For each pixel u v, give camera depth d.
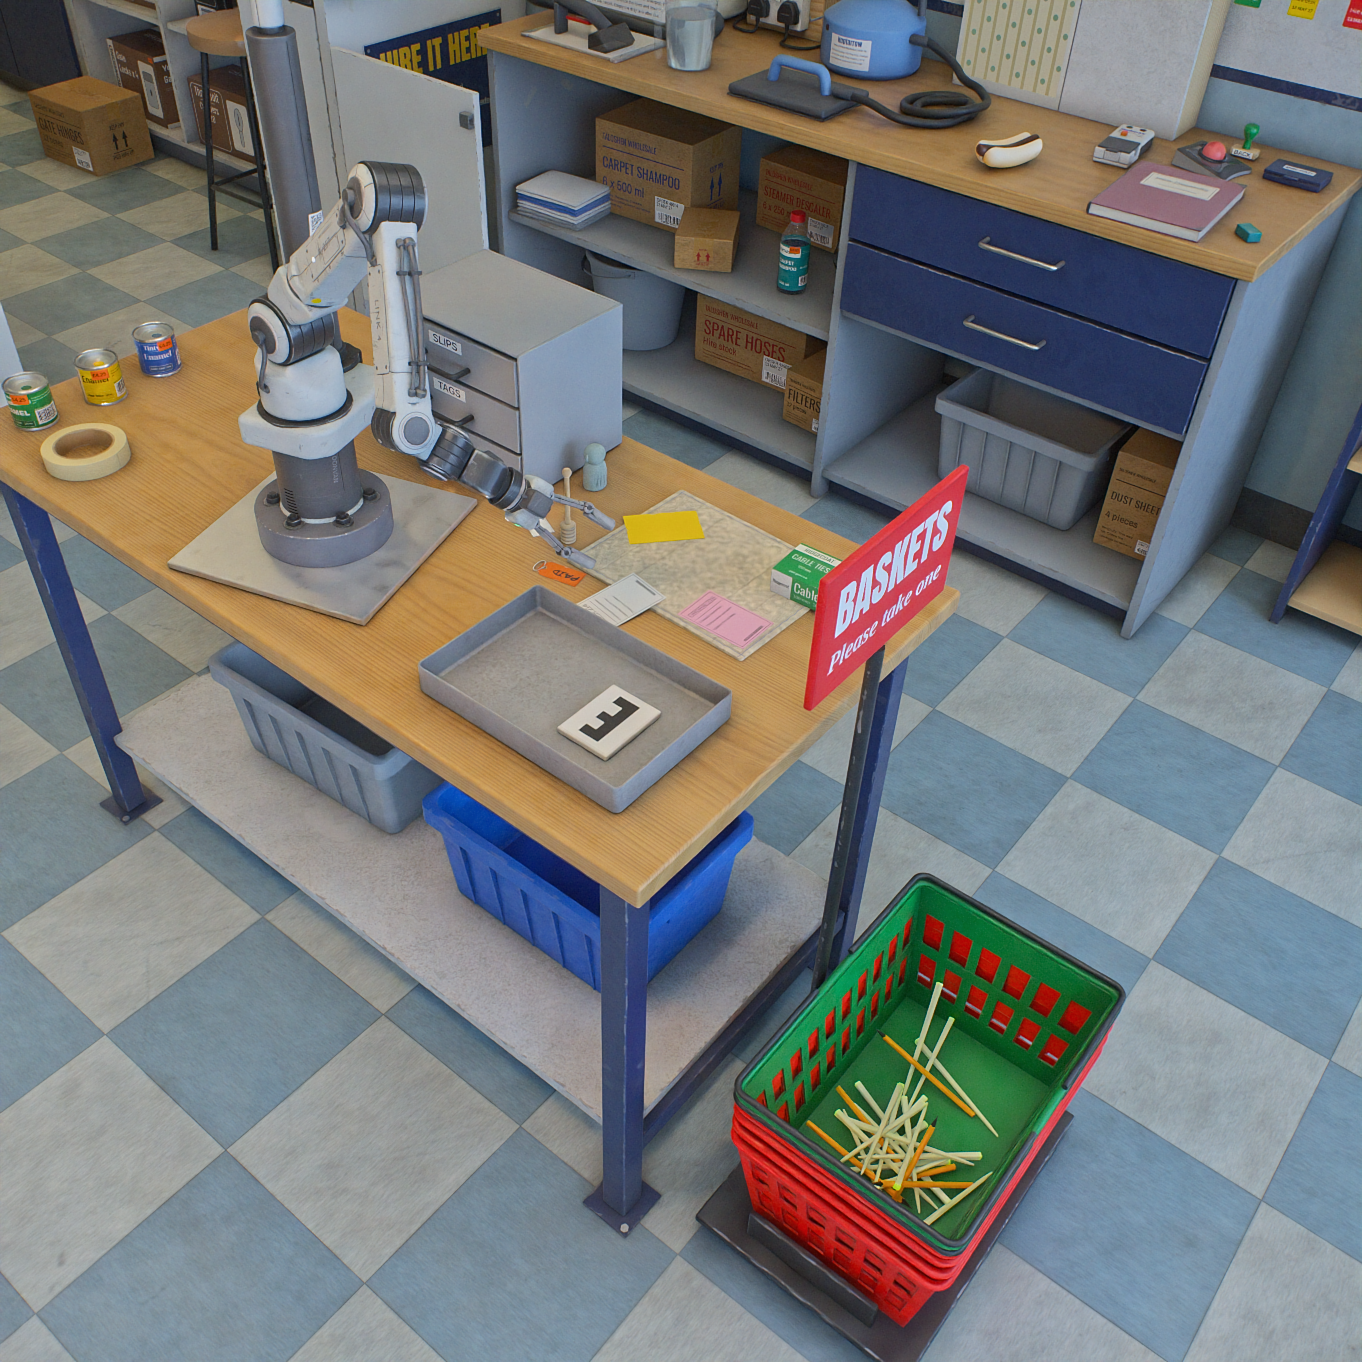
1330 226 2.617
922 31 2.914
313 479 1.602
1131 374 2.521
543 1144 1.926
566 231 3.332
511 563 1.685
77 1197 1.843
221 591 1.623
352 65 3.255
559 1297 1.762
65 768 2.458
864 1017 1.852
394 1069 2.010
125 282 3.969
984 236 2.570
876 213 2.696
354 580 1.631
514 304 1.750
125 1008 2.075
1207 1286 1.802
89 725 2.256
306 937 2.188
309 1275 1.773
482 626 1.539
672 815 1.369
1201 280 2.346
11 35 4.946
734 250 3.208
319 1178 1.876
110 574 2.901
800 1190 1.609
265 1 1.376
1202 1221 1.871
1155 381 2.498
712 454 3.354
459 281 1.796
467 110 3.083
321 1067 2.008
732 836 1.882
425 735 1.445
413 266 1.277
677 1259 1.806
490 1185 1.876
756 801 2.454
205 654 2.712
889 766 2.534
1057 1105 1.597
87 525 1.721
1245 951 2.231
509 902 1.932
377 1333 1.720
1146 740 2.613
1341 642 2.866
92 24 4.660
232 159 4.471
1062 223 2.445
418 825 2.143
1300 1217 1.881
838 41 2.907
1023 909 2.283
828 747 2.568
